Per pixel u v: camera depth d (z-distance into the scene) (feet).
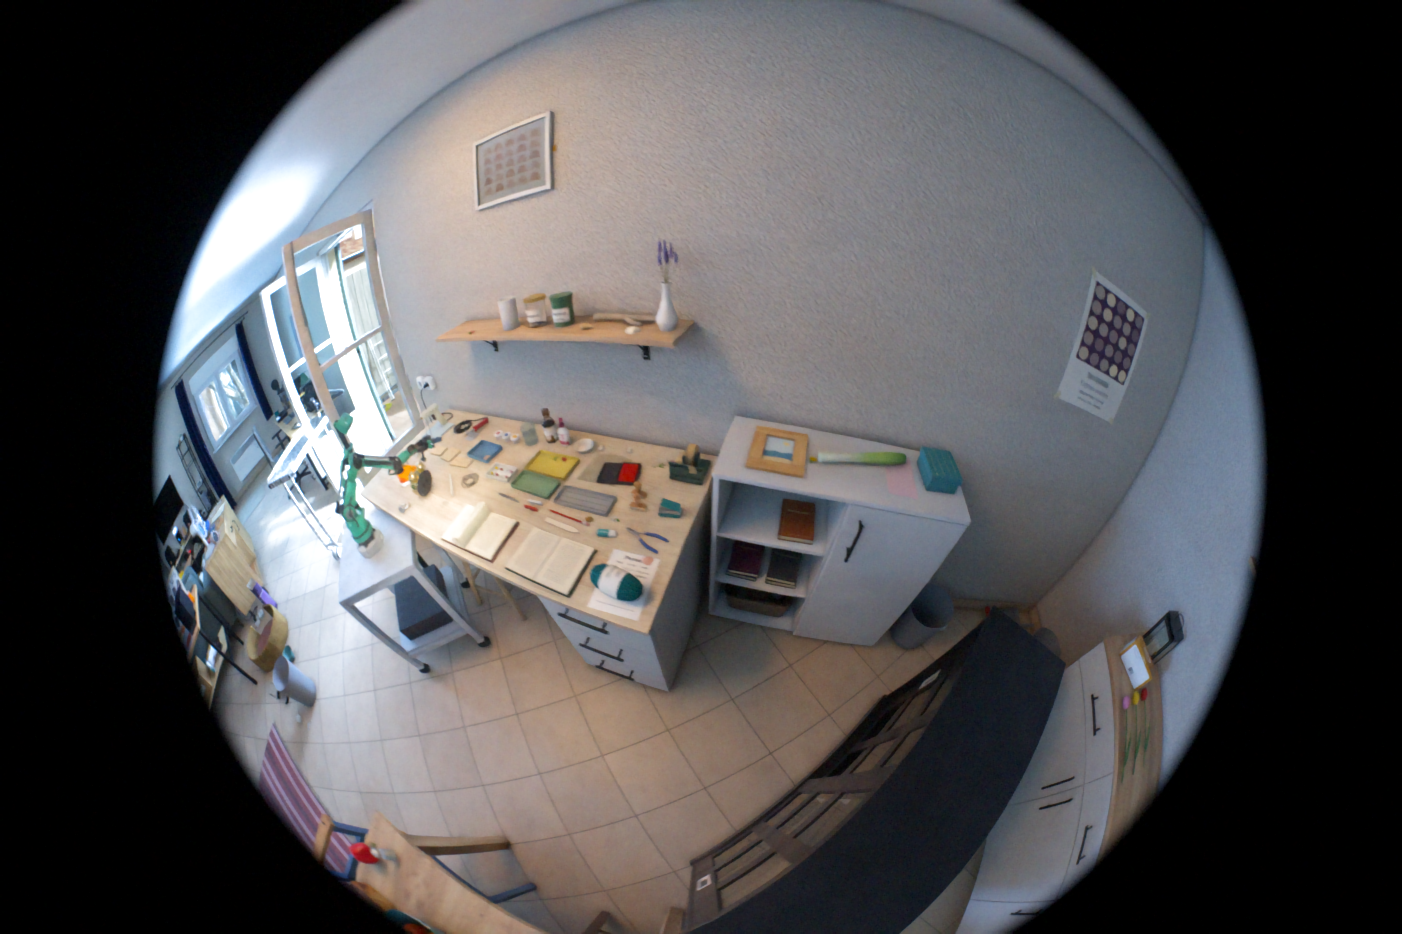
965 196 2.013
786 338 3.518
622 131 2.418
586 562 3.349
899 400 3.551
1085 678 1.926
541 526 3.694
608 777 3.424
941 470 3.180
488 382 5.004
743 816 3.054
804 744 3.861
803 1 1.000
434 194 3.016
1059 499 3.466
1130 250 1.224
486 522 3.622
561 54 1.697
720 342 3.741
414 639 3.869
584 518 3.814
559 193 2.963
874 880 0.882
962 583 4.993
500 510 3.833
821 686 4.550
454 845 1.364
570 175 2.807
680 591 4.013
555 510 3.883
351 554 3.138
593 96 2.134
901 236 2.519
